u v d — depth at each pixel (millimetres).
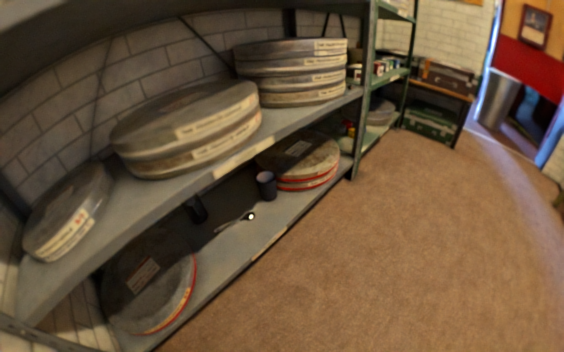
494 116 1444
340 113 1384
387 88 1770
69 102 317
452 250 694
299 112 529
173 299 464
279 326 568
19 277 163
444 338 461
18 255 199
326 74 512
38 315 139
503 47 1417
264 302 630
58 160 346
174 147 310
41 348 129
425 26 1156
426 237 759
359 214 884
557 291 389
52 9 64
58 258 213
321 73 506
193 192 351
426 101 1574
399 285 629
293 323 574
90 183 288
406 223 824
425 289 601
